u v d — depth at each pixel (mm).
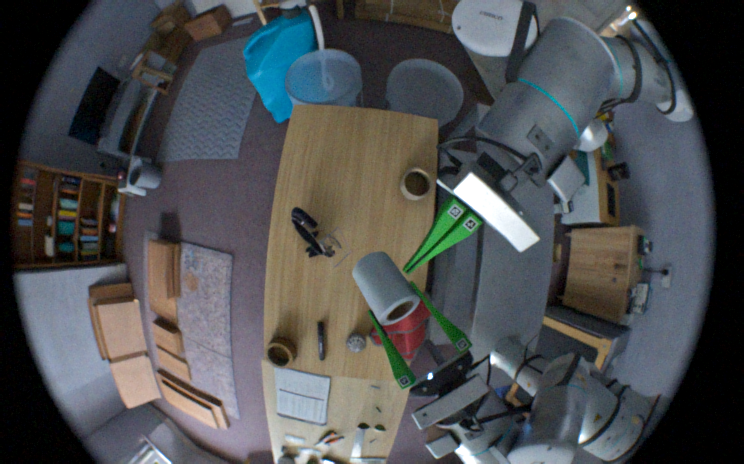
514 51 130
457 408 173
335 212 657
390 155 664
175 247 1297
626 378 438
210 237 1369
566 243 1378
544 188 727
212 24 1261
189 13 1159
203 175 1385
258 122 1400
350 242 654
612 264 788
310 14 1447
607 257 846
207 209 1376
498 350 684
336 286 649
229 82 1413
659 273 436
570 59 91
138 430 719
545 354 1088
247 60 889
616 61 76
